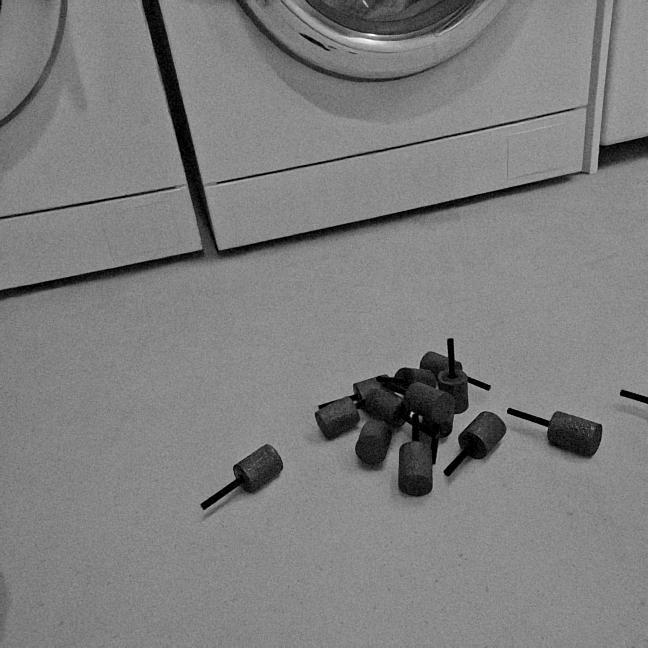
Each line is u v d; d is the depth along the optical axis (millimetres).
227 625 420
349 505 496
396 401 552
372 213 1024
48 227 933
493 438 517
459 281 817
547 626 392
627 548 434
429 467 491
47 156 893
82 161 906
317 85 920
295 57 901
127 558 482
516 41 966
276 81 904
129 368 732
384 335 720
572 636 386
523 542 446
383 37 875
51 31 811
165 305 873
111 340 801
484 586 420
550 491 483
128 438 613
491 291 781
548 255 850
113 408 663
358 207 1014
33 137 880
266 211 980
